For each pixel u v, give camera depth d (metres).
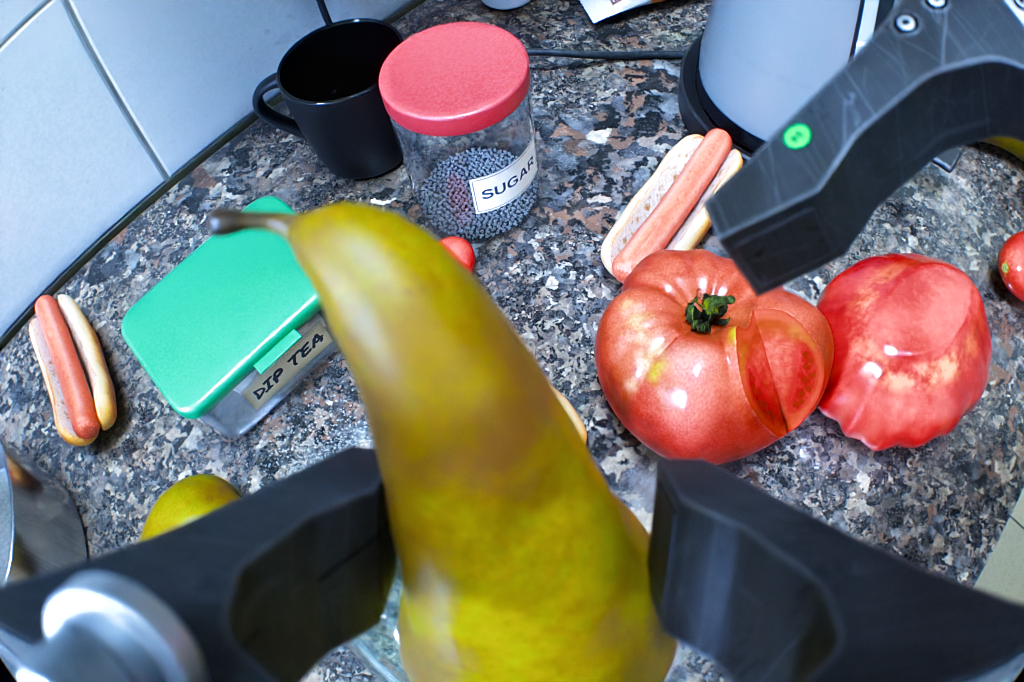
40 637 0.056
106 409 0.395
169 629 0.052
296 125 0.501
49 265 0.478
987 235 0.435
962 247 0.432
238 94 0.535
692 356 0.323
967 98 0.116
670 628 0.115
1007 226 0.437
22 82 0.377
